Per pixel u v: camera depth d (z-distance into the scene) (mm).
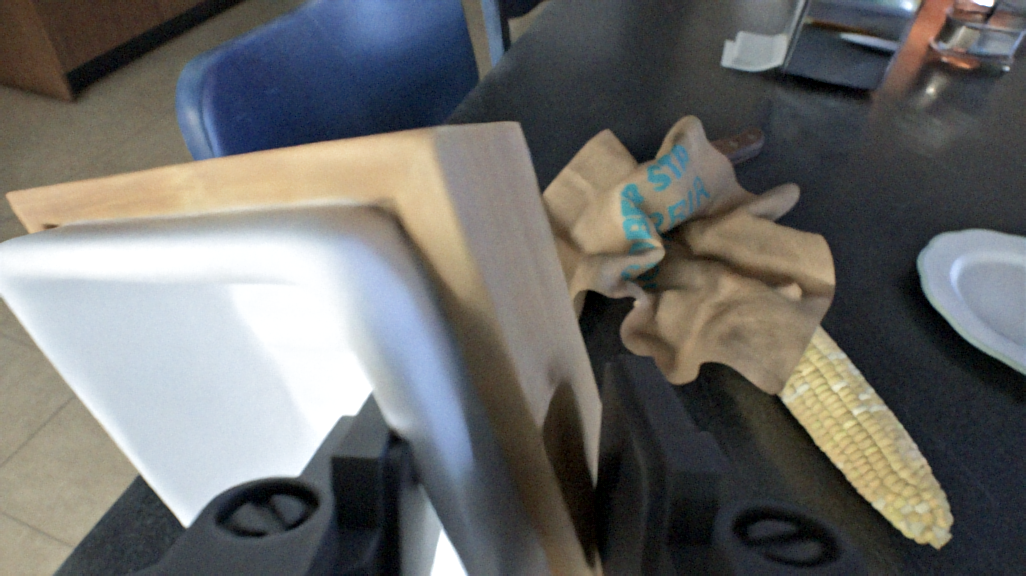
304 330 112
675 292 444
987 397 417
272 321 116
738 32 832
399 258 66
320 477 74
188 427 126
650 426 73
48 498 1099
